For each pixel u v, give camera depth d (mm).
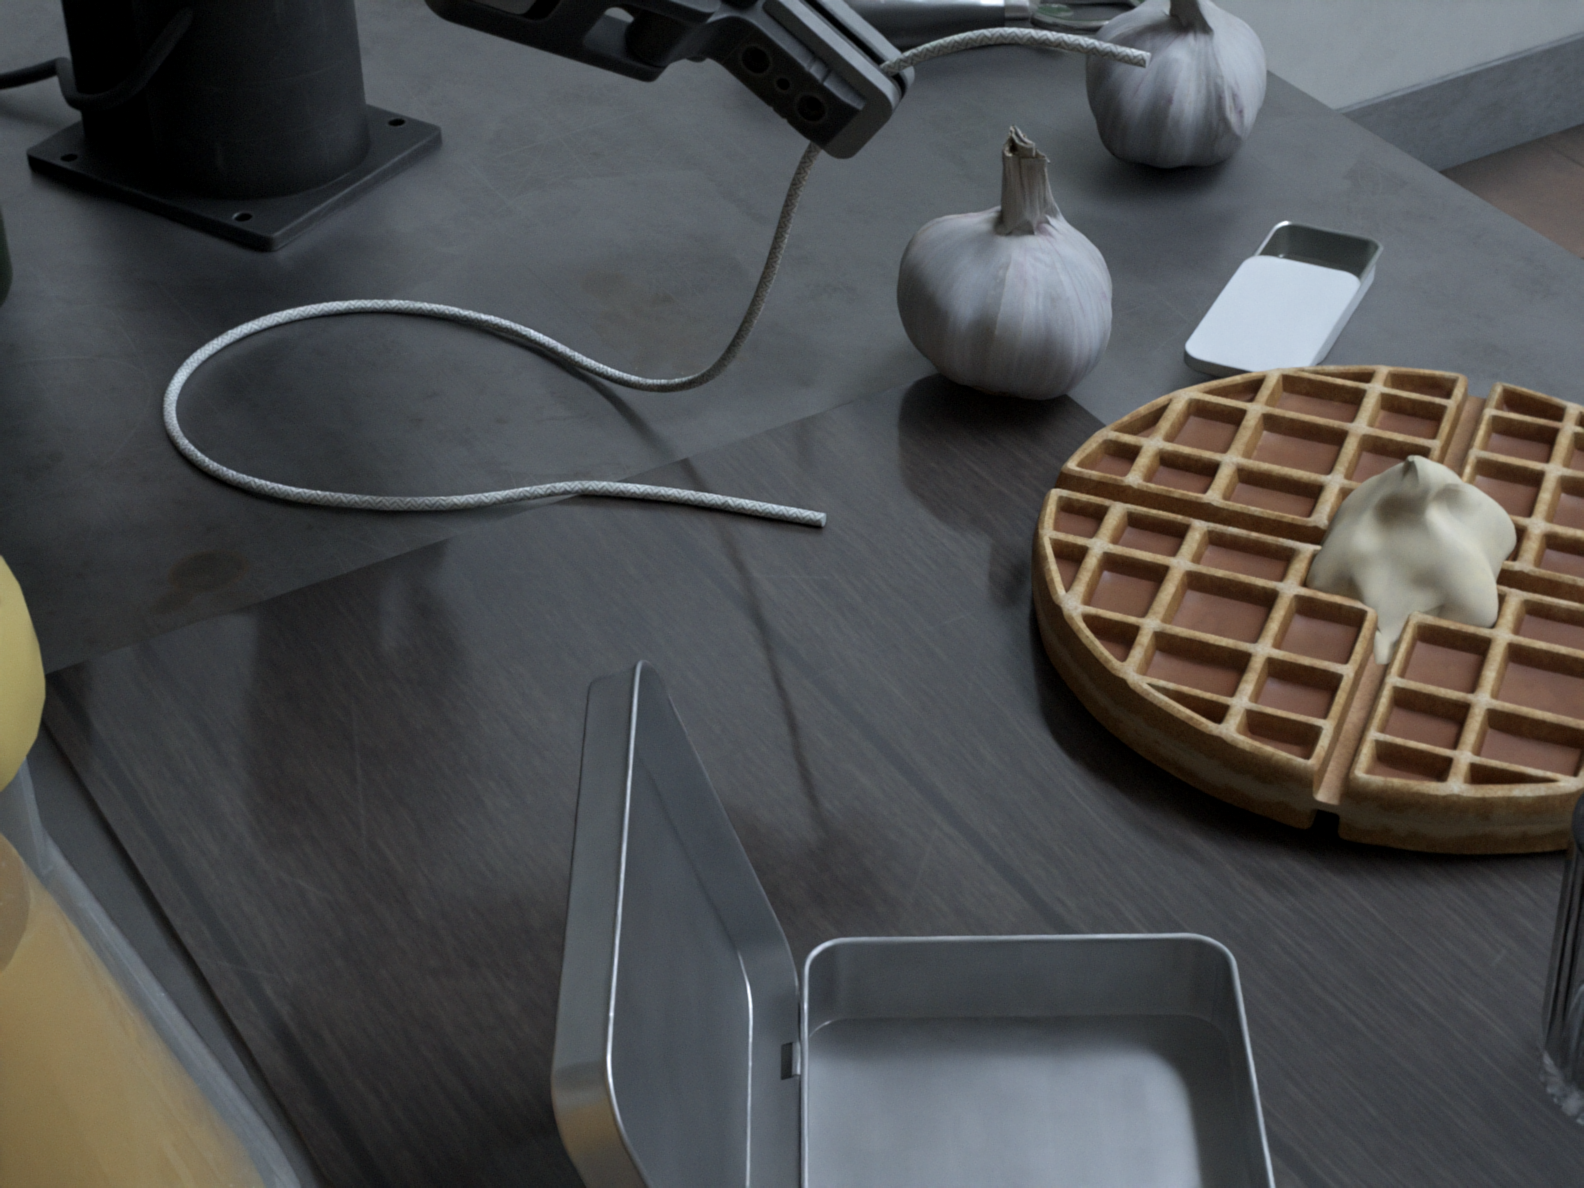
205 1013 586
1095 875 611
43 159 873
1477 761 611
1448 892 605
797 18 631
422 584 699
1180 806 628
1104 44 616
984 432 749
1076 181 863
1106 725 644
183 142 845
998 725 652
